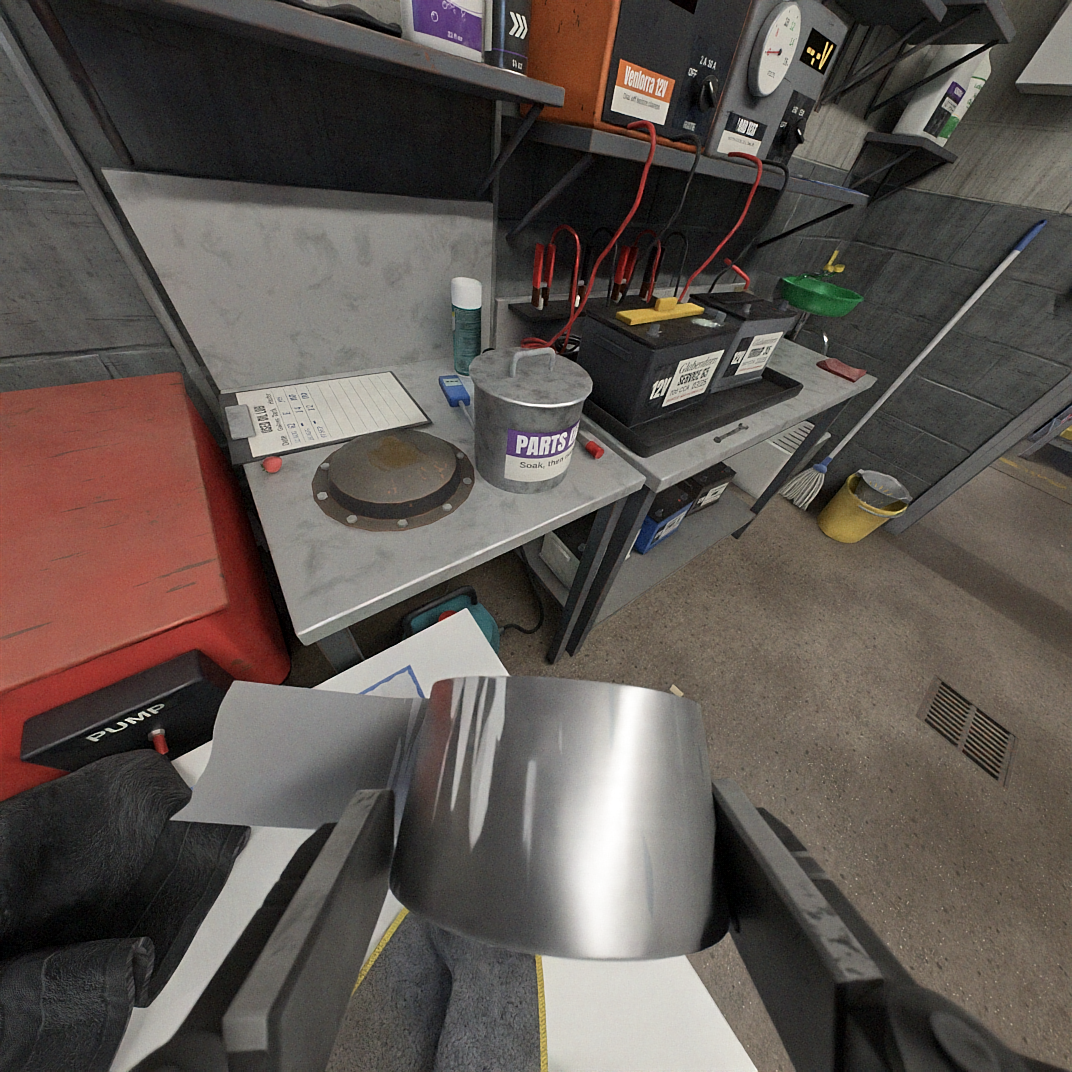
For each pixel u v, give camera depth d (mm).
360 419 667
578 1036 242
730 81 680
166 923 245
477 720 70
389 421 675
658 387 729
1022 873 1051
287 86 520
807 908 55
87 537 382
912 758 1231
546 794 61
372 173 629
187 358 626
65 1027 201
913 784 1175
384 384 763
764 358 1000
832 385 1144
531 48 610
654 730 69
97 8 410
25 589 337
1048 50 1180
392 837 79
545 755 64
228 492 599
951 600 1772
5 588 335
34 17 394
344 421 656
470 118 659
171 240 531
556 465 574
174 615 340
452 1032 217
